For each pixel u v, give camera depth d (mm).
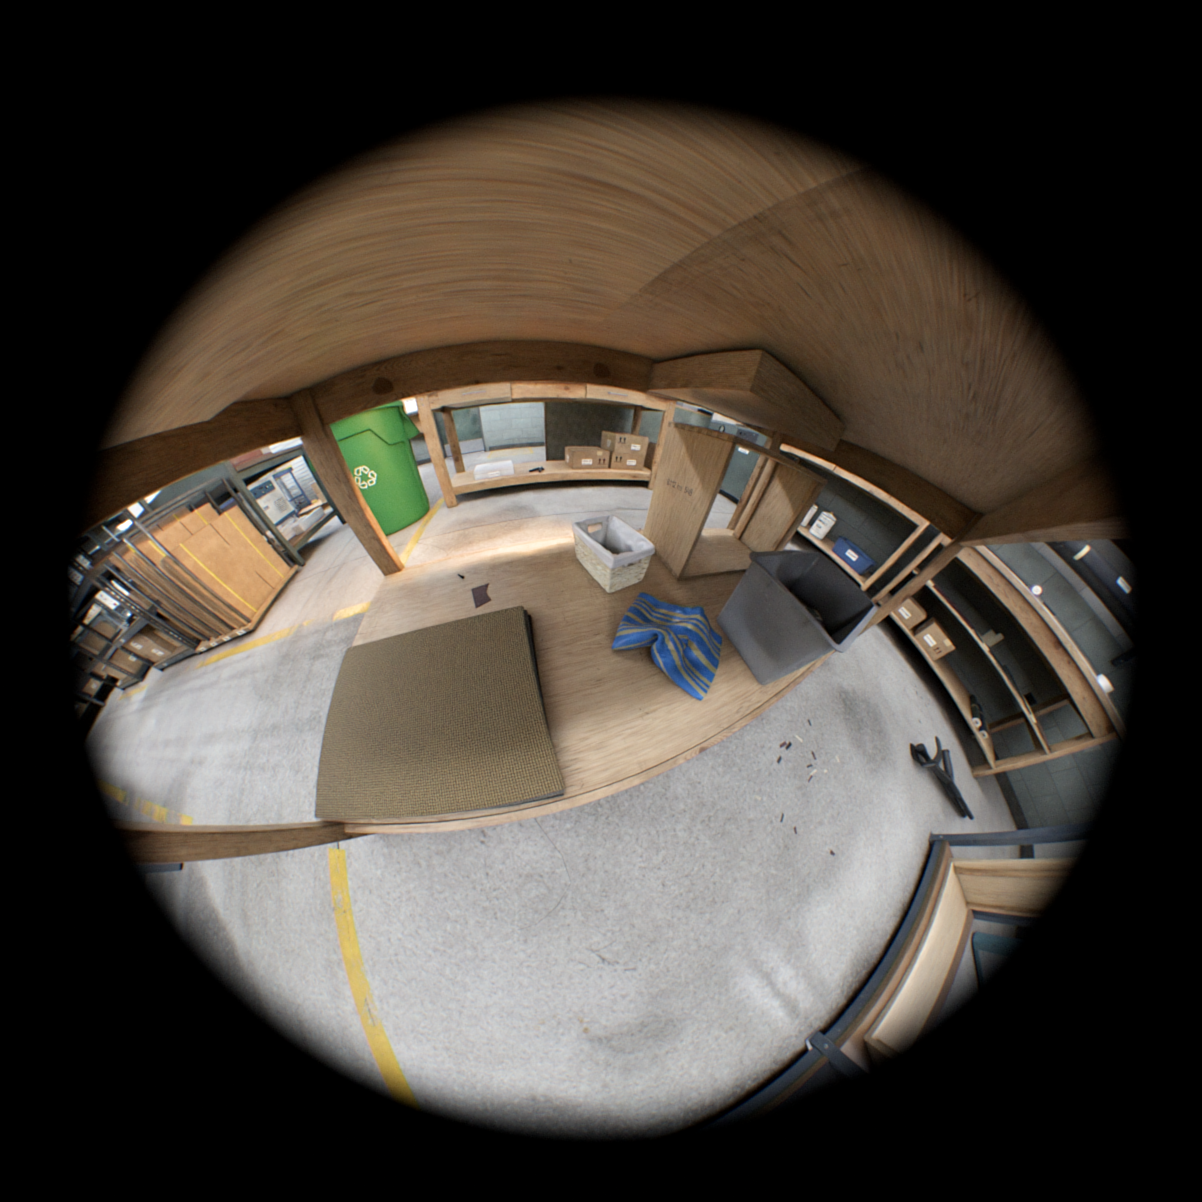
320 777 175
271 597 555
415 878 203
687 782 440
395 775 234
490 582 613
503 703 360
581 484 1762
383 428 653
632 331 231
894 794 302
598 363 364
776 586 371
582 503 1442
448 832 300
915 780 303
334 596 690
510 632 463
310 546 1006
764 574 393
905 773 338
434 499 1489
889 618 1066
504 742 315
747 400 285
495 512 1282
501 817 258
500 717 343
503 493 1538
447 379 283
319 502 1621
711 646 504
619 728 387
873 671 691
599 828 362
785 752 478
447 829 223
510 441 3242
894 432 165
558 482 1772
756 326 123
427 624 490
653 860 314
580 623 544
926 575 279
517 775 284
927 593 750
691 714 413
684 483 529
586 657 484
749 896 228
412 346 174
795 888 213
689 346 253
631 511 1418
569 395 1027
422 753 272
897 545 927
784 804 377
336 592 709
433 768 261
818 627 289
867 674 677
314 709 370
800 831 318
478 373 302
